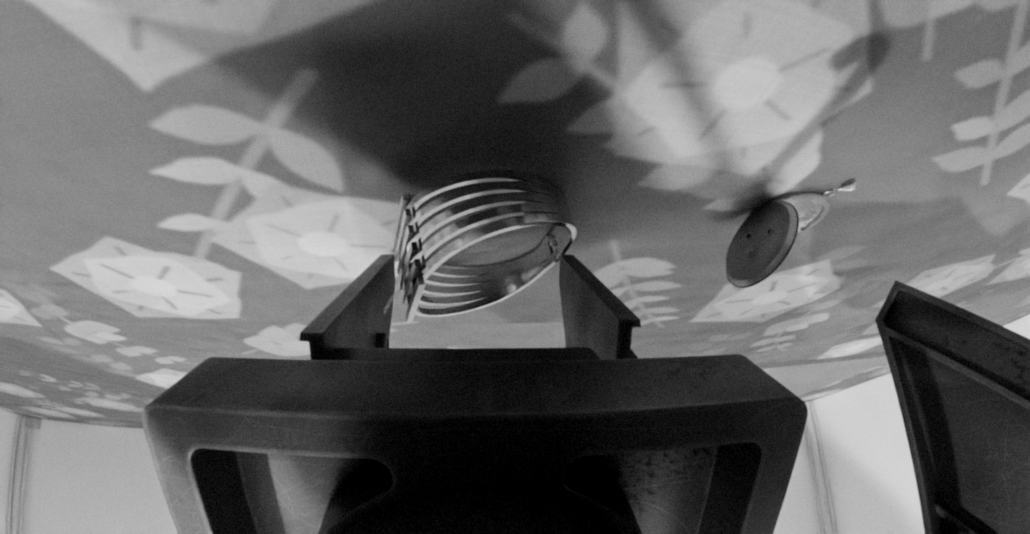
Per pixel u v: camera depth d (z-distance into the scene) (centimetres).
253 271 17.1
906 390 8.2
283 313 21.1
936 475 7.4
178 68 8.4
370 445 6.2
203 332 22.8
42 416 52.4
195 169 11.4
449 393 6.8
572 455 6.4
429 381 7.1
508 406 6.4
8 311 18.4
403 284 14.9
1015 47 8.2
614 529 6.8
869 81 10.0
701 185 14.2
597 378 7.3
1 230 12.2
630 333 9.7
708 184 14.1
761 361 38.9
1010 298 30.7
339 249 16.2
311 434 6.1
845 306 26.9
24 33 6.4
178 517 6.3
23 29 6.3
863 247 19.1
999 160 12.8
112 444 56.0
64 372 29.7
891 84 10.0
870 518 59.1
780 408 6.6
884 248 19.3
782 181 14.1
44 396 38.7
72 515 50.3
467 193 12.4
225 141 10.7
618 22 8.7
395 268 17.9
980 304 31.0
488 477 6.4
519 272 17.6
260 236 14.9
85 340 23.1
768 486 6.9
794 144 12.4
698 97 10.7
